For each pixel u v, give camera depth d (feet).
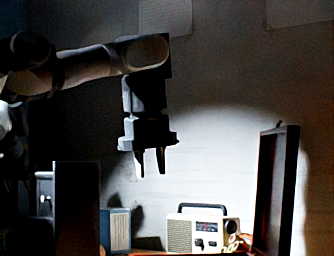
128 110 5.686
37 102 8.806
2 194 8.077
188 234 6.432
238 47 6.653
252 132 6.530
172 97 7.227
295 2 6.213
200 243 6.264
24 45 5.115
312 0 6.091
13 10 7.973
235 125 6.667
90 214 5.684
